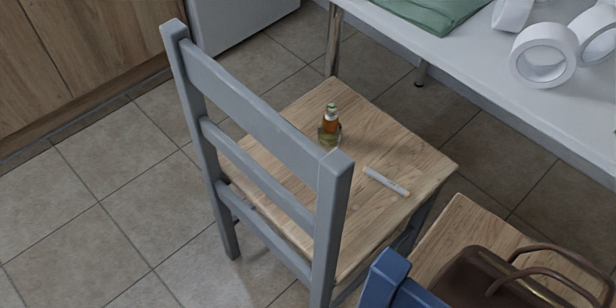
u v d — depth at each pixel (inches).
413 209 39.19
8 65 53.54
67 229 57.69
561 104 31.96
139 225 58.14
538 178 63.12
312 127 44.37
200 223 58.41
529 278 26.97
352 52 78.02
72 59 58.90
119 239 56.96
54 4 53.09
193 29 70.14
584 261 23.38
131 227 57.96
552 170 63.95
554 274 23.01
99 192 60.96
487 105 69.46
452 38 36.02
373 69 75.60
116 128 67.51
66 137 66.40
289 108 45.80
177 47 28.90
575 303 34.46
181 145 65.78
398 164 41.88
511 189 62.01
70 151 64.92
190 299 52.61
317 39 79.92
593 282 35.45
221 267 54.95
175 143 65.99
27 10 51.36
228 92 27.07
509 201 60.88
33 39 53.79
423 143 43.36
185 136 66.77
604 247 57.09
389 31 37.07
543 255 36.73
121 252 55.94
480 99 69.81
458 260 28.47
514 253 27.18
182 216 58.97
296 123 44.64
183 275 54.30
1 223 58.07
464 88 70.92
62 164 63.57
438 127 68.35
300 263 37.13
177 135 66.86
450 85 72.71
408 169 41.56
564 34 29.97
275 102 70.97
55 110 64.58
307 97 46.72
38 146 65.38
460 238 37.54
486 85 33.01
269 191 31.70
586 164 62.51
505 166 64.26
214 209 46.38
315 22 82.69
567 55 29.93
